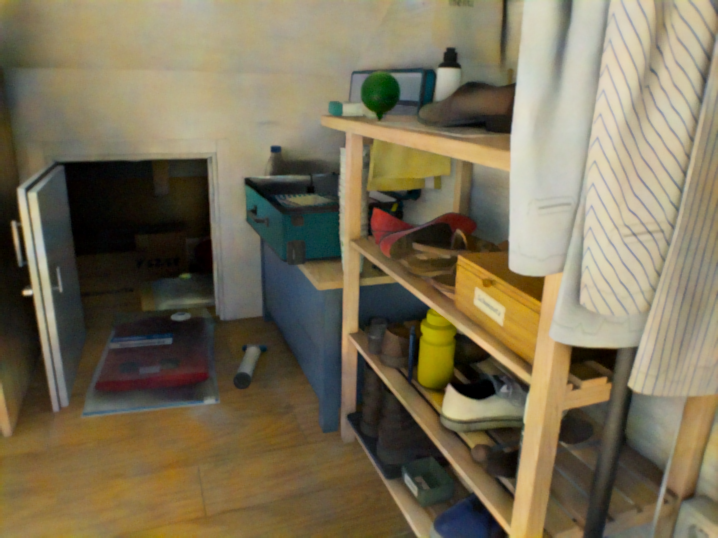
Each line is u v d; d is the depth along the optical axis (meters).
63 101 1.903
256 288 2.348
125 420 1.628
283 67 2.086
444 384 1.181
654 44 0.332
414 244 1.109
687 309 0.390
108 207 2.891
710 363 0.419
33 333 1.923
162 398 1.747
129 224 2.952
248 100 2.115
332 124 1.216
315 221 1.561
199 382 1.798
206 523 1.253
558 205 0.440
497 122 0.864
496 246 1.064
